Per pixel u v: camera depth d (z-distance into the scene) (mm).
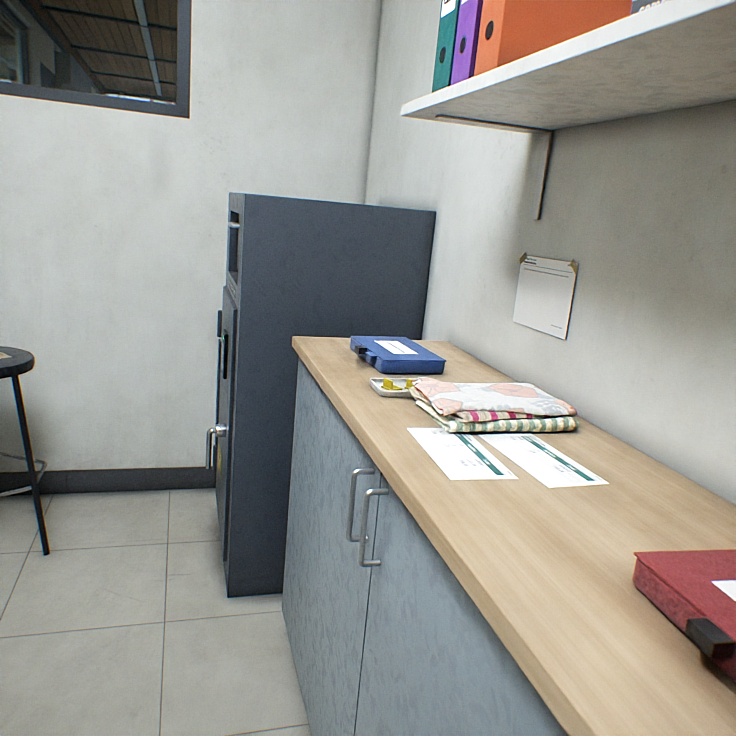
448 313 1788
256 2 2333
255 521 1983
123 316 2491
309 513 1507
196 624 1891
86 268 2410
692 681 510
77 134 2289
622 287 1090
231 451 1984
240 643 1828
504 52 920
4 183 2267
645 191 1041
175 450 2686
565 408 1089
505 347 1473
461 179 1722
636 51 681
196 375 2628
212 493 2721
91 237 2387
